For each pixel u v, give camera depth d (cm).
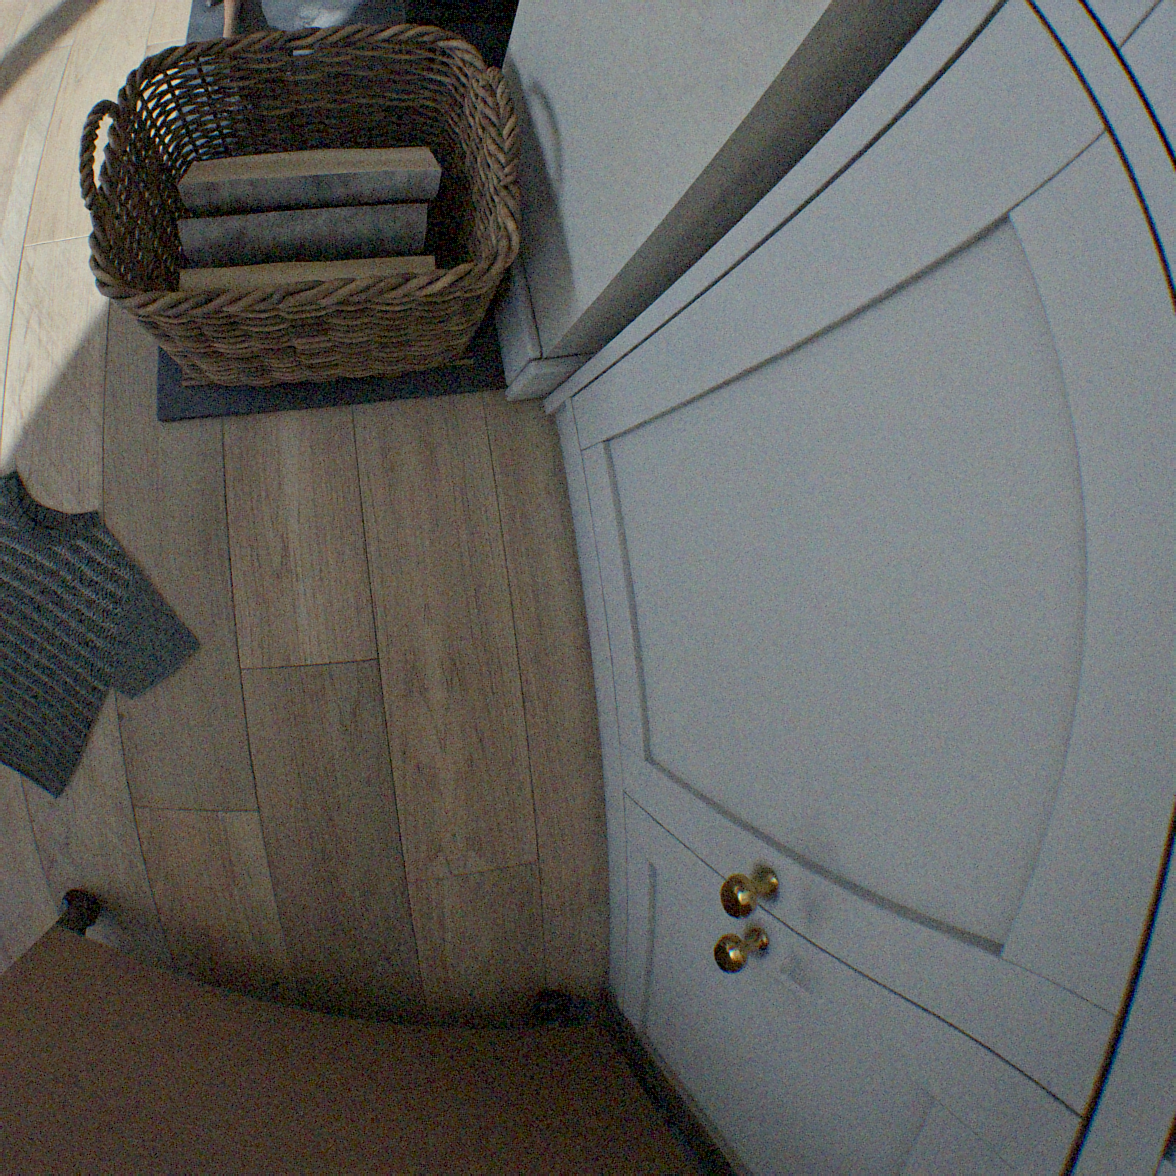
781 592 25.7
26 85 80.1
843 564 21.1
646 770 38.9
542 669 55.3
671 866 32.0
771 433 26.9
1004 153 10.9
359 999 39.8
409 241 59.0
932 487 16.1
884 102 16.0
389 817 49.4
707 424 33.3
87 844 45.5
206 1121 11.1
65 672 52.6
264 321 45.2
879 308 18.9
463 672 55.1
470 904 45.5
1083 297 8.5
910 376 17.4
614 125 34.0
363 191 54.5
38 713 50.6
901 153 15.7
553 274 49.3
